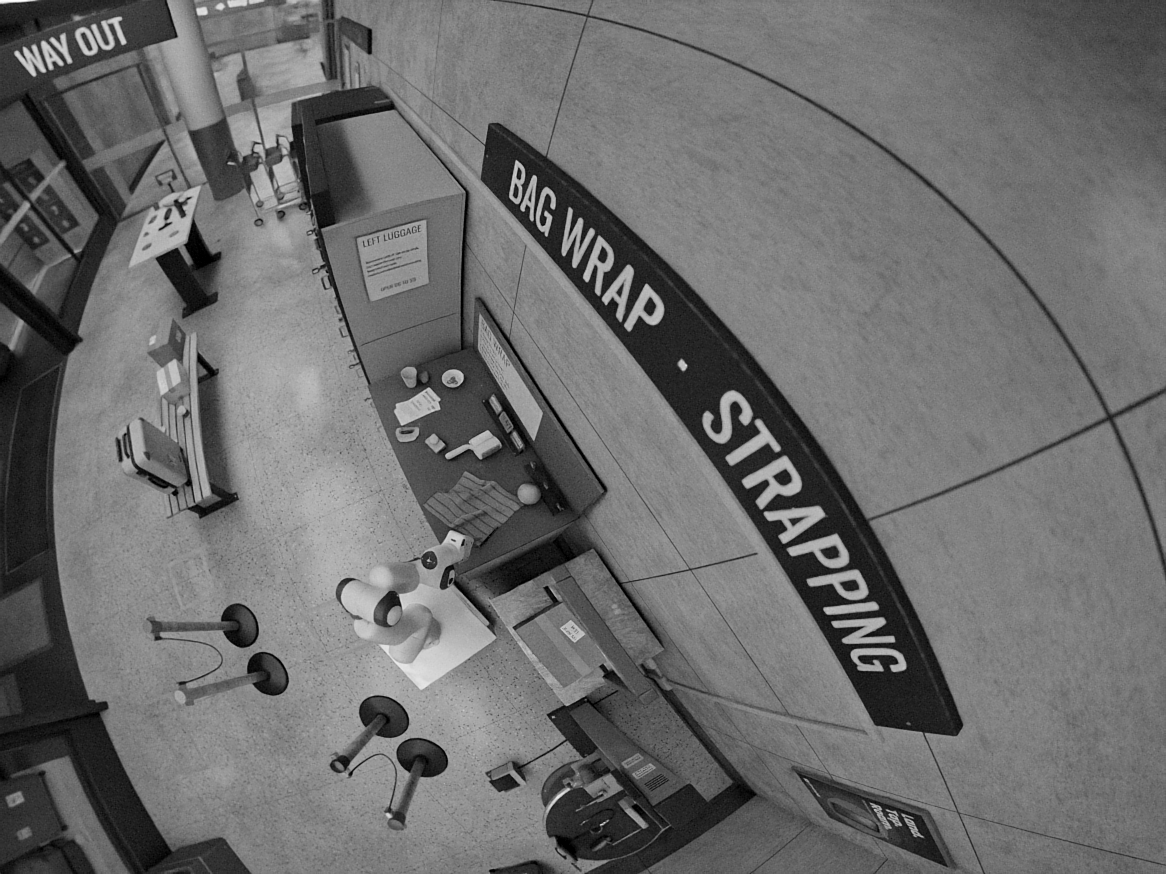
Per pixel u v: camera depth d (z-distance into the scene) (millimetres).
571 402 1472
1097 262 180
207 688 1093
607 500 1599
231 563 1965
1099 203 149
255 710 1577
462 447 1853
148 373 2200
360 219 1205
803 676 969
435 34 953
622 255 817
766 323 654
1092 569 264
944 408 437
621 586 1953
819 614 773
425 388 1961
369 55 1828
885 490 578
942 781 542
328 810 1392
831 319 543
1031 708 346
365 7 1456
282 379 2620
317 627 2008
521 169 949
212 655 1629
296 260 3119
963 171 260
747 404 730
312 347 2803
